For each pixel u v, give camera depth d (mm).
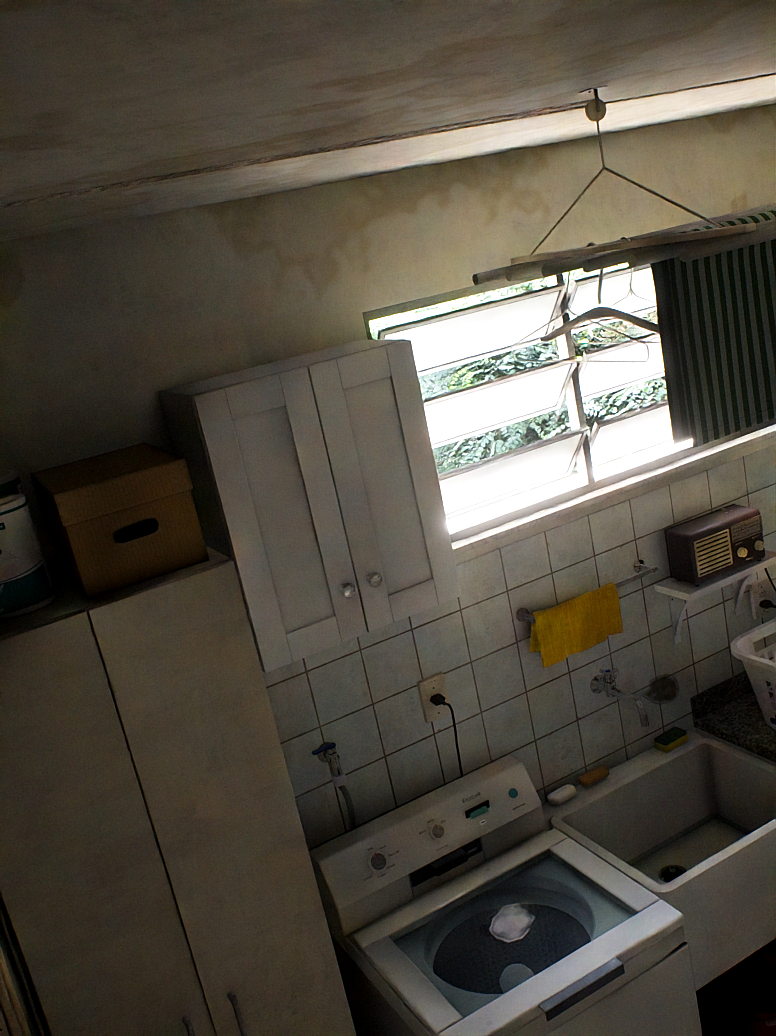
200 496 2185
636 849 2976
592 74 1327
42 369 2118
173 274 2219
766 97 2597
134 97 829
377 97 1122
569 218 2689
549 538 2796
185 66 751
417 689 2660
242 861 1993
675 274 1536
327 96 1039
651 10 933
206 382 2201
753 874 2575
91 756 1821
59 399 2142
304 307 2372
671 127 2807
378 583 2226
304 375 2111
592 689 2939
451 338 2614
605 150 2713
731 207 2950
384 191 2427
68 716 1792
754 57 1544
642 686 3037
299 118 1159
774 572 3239
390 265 2462
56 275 2105
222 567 1889
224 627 1907
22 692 1749
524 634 2801
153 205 1940
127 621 1818
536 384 2740
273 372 2118
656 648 3043
